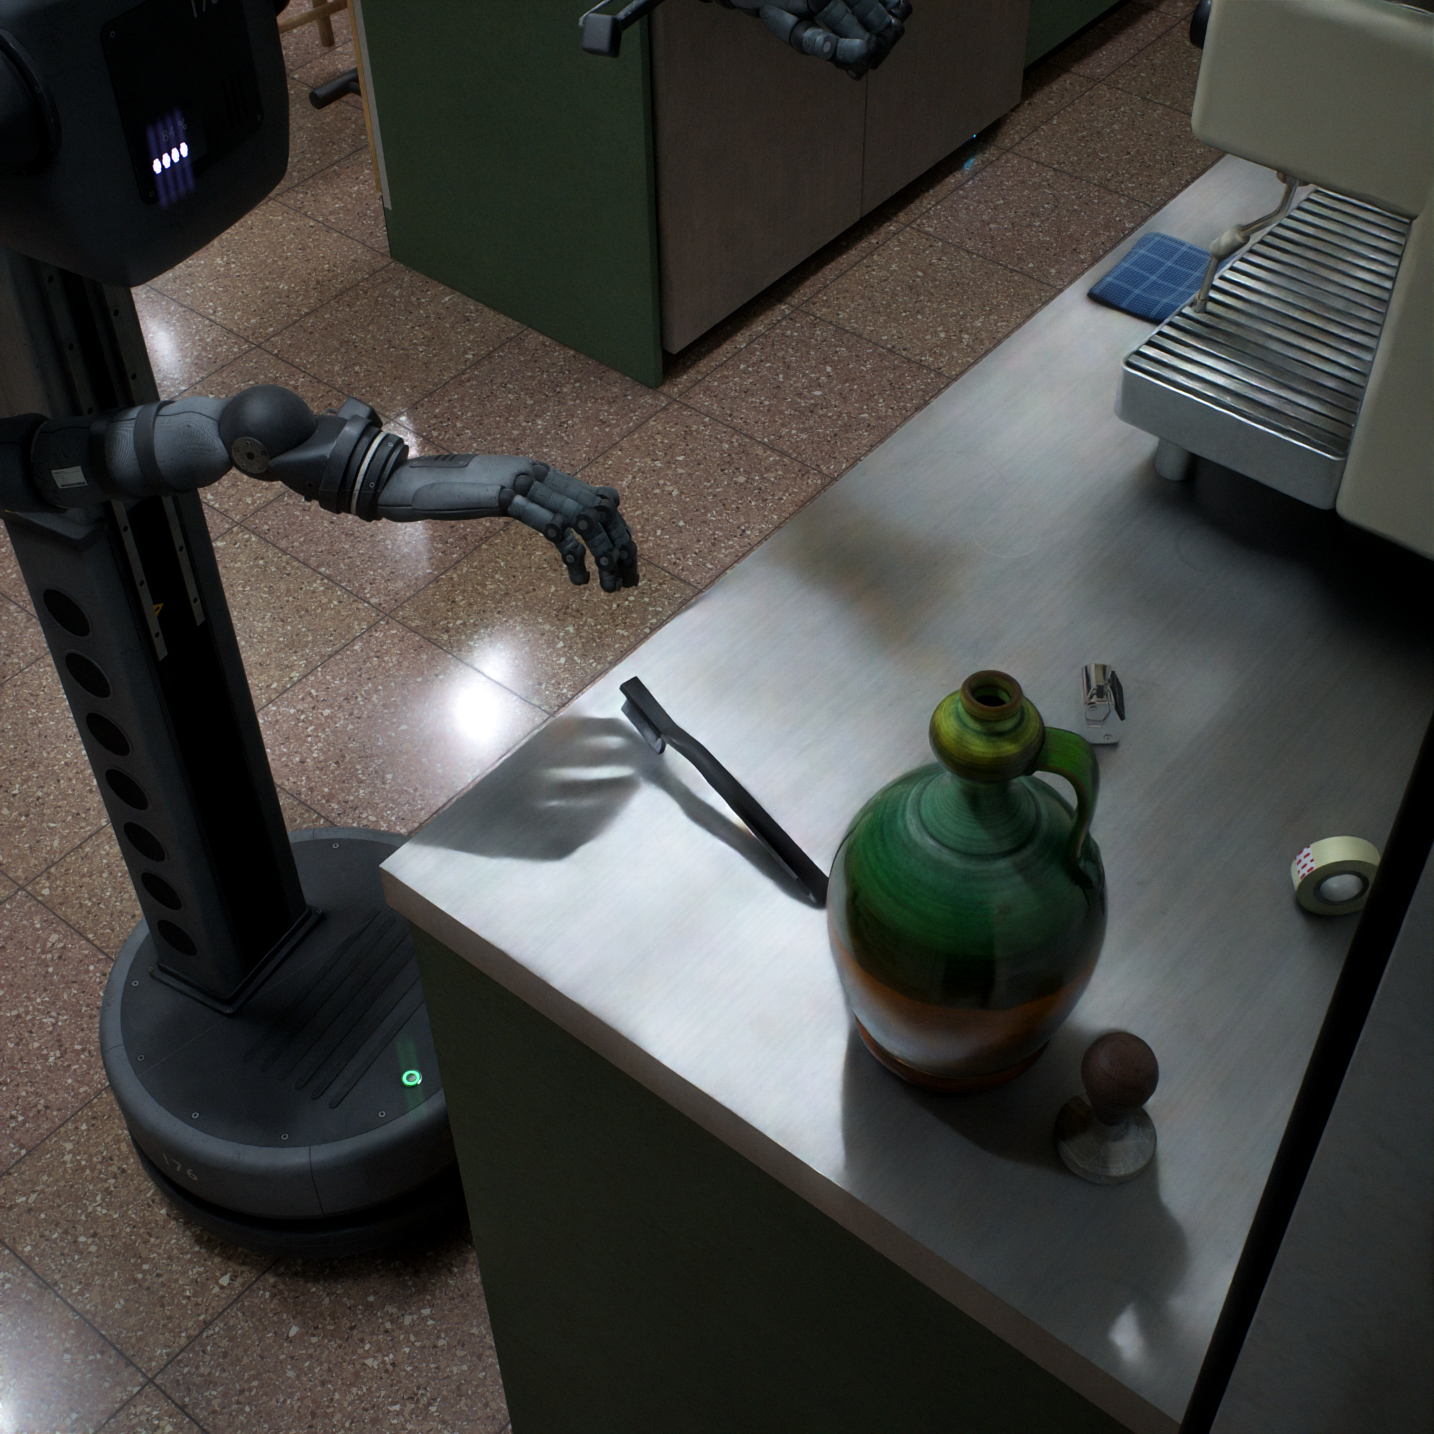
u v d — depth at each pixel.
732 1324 1.364
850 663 1.427
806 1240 1.206
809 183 3.171
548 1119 1.367
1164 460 1.555
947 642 1.440
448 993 1.353
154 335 3.256
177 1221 2.136
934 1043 1.110
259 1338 2.042
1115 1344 1.066
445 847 1.313
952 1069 1.139
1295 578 1.482
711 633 1.450
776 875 1.293
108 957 2.381
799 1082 1.183
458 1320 2.052
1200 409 1.480
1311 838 1.308
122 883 2.460
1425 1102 0.568
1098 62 3.831
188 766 1.840
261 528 2.919
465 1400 1.993
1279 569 1.489
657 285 3.011
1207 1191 1.129
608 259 3.028
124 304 1.552
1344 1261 0.638
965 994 1.072
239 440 1.281
